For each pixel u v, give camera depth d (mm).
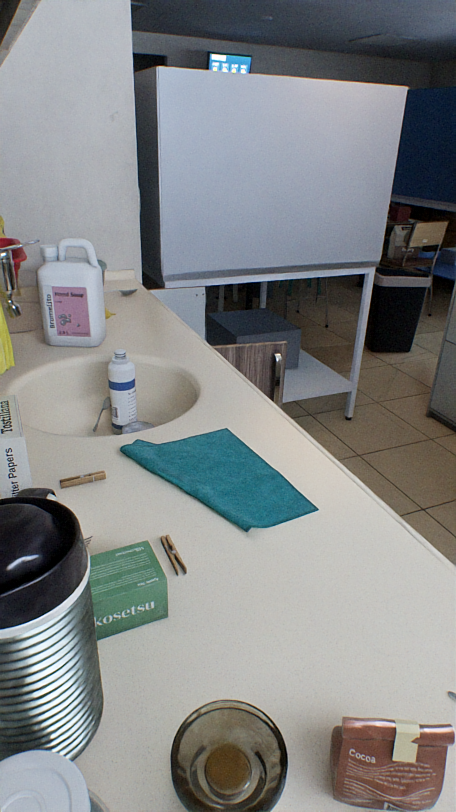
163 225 2094
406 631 630
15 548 398
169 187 2042
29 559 397
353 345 4065
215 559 727
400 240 4550
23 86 1705
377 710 542
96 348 1412
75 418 1364
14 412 828
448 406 2883
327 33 5684
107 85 1796
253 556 734
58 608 404
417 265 4560
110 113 1834
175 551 721
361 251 2517
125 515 804
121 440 998
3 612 377
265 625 632
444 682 573
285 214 2282
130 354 1385
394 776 438
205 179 2084
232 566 716
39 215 1881
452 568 723
